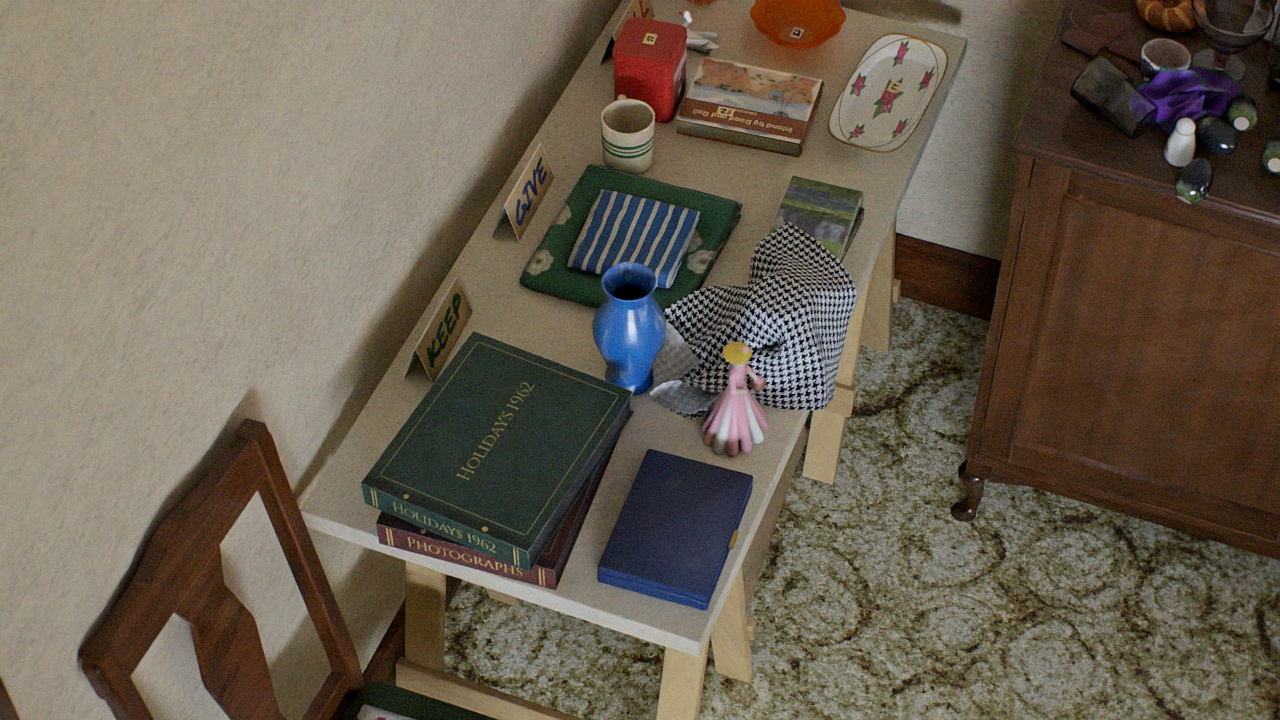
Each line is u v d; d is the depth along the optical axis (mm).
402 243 2905
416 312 3037
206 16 2166
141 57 2060
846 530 3630
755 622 3232
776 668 3440
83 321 2103
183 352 2347
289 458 2735
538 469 2670
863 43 3373
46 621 2201
